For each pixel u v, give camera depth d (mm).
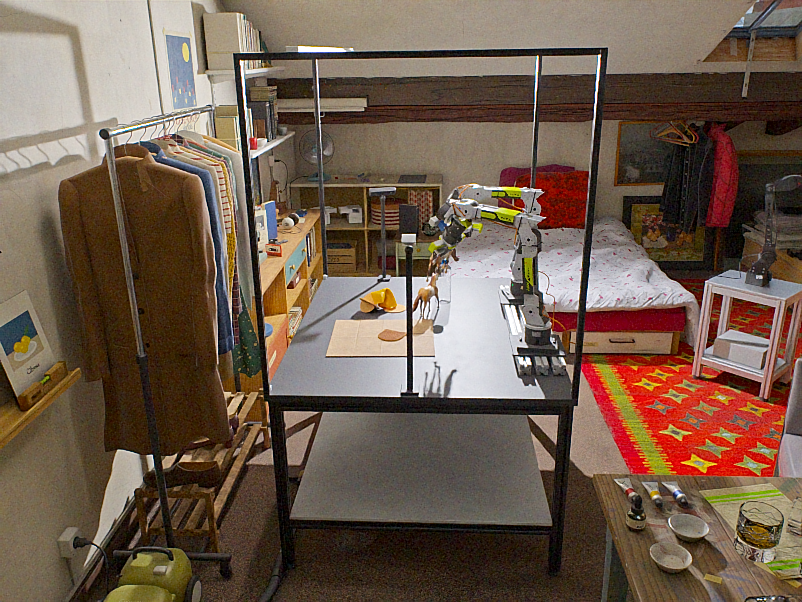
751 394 3751
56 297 2213
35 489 2103
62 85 2241
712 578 1419
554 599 2376
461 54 1883
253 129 4185
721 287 3691
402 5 3878
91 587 2425
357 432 2991
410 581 2467
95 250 2156
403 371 2432
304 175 5894
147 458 2918
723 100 4783
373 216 5738
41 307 2130
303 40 4316
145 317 2249
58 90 2217
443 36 4243
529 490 2579
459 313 2962
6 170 1953
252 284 2800
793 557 1471
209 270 2237
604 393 3786
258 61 3893
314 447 2882
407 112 5086
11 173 1976
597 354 4271
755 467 3098
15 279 1997
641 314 4150
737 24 4457
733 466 3109
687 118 5001
